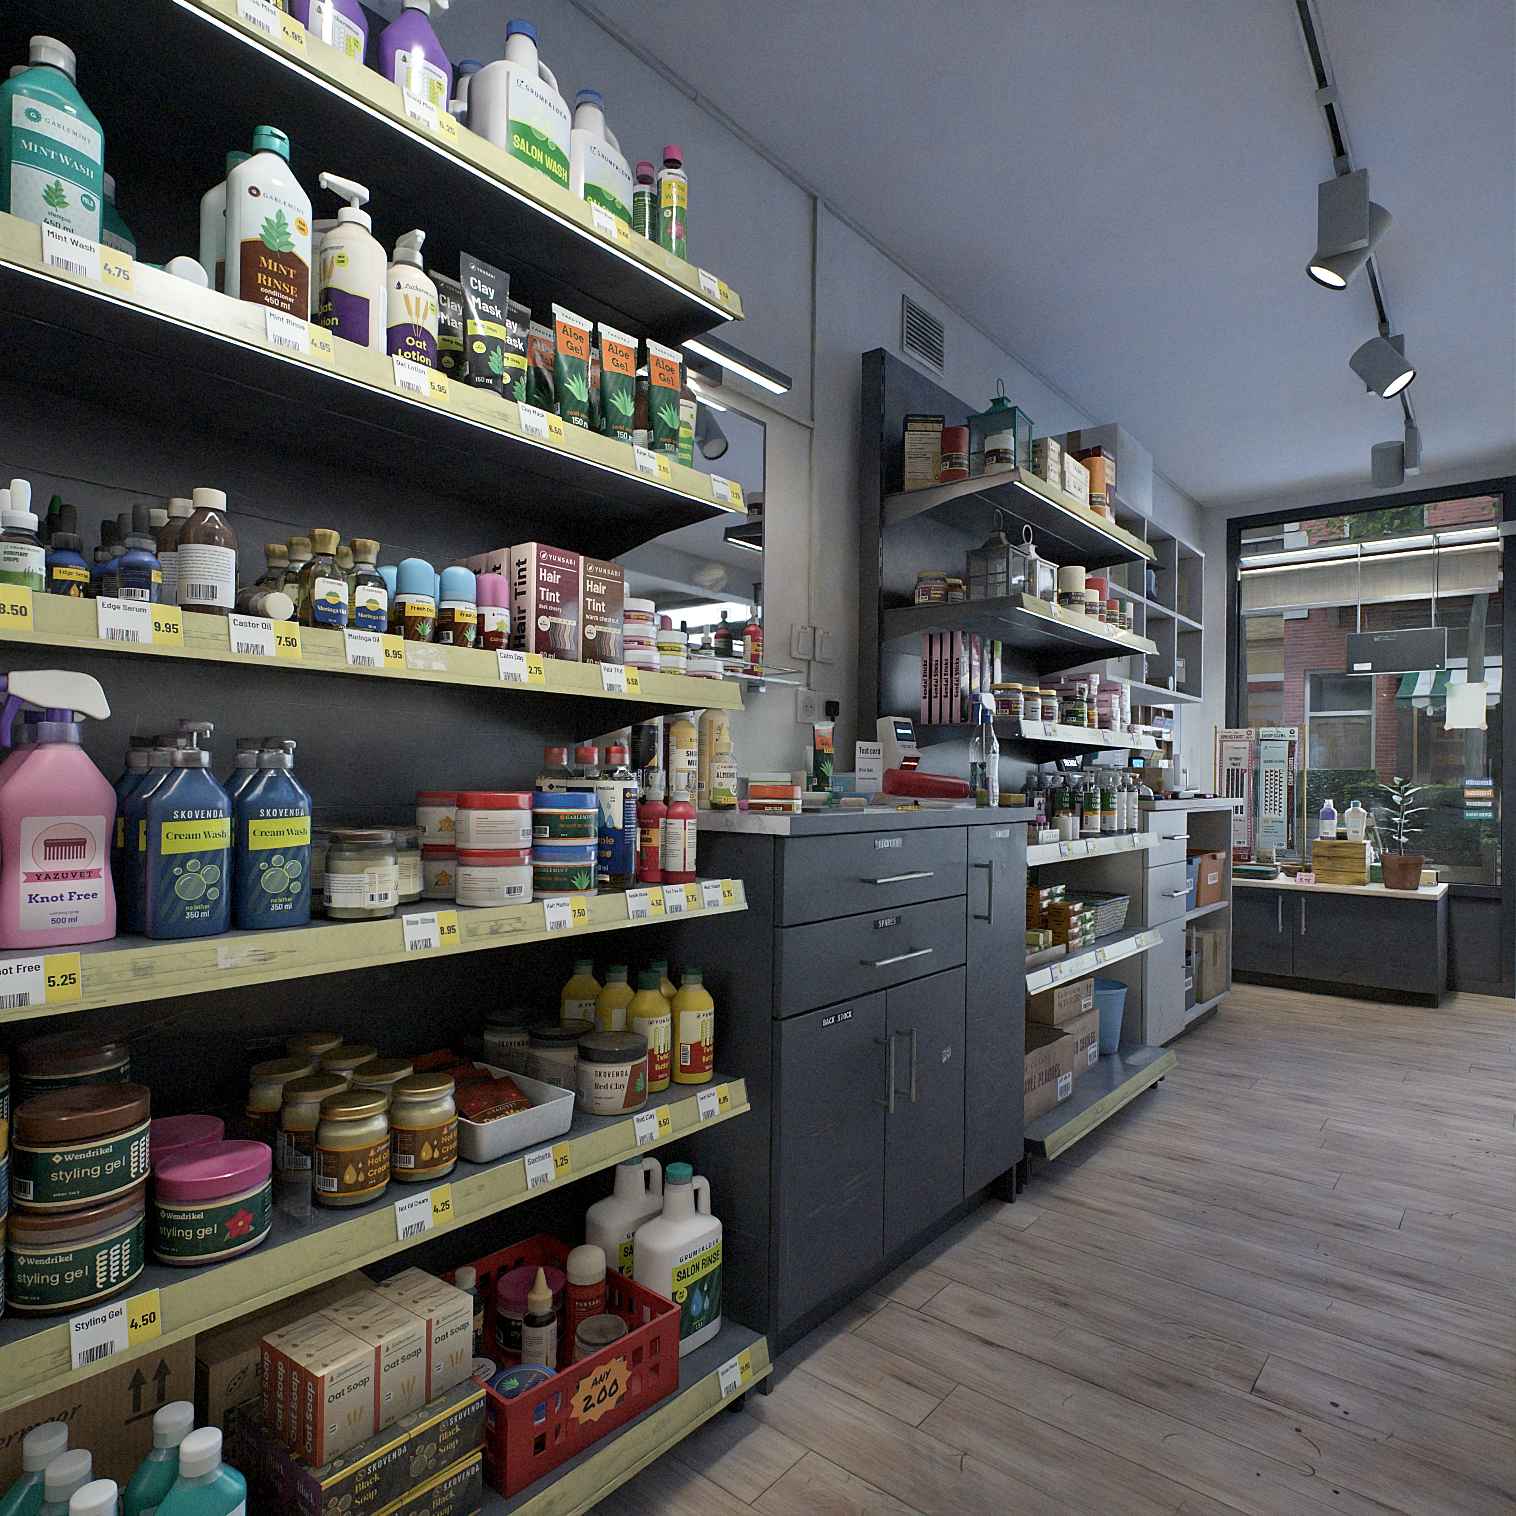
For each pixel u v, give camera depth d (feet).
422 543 4.818
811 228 7.950
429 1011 4.861
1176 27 6.177
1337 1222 6.866
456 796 3.834
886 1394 4.883
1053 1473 4.343
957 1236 6.584
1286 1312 5.689
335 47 3.531
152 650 2.736
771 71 6.607
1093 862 10.456
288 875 3.192
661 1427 4.058
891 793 6.393
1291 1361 5.210
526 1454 3.642
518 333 4.180
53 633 2.572
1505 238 8.506
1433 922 13.352
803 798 6.735
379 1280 4.659
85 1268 2.651
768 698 7.540
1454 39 6.247
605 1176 5.642
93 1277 2.665
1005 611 8.040
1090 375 11.487
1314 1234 6.679
